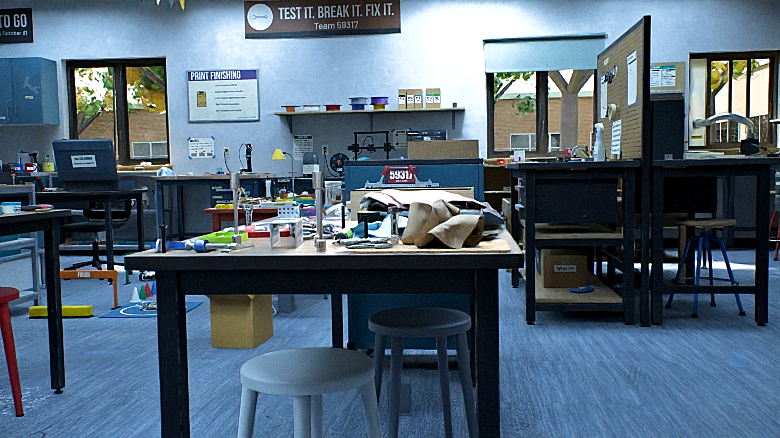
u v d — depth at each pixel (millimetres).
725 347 3593
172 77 8270
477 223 1293
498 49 7873
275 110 8181
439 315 2206
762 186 3989
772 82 7790
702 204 4808
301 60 8113
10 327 2761
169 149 8445
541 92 7985
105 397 2970
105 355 3655
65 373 3342
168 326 1323
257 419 2666
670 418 2606
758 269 4026
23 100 8111
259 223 1996
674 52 7722
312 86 8121
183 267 1271
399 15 7969
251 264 1259
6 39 8414
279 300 4664
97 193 5889
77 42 8349
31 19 8378
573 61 7806
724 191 7414
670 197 4825
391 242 1350
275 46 8131
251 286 1311
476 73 7936
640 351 3538
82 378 3254
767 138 7836
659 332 3930
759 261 4018
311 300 5073
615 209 4124
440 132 7441
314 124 8149
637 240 7890
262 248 1367
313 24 8058
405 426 2564
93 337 4063
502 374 3183
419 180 3104
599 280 4816
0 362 3568
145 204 8240
